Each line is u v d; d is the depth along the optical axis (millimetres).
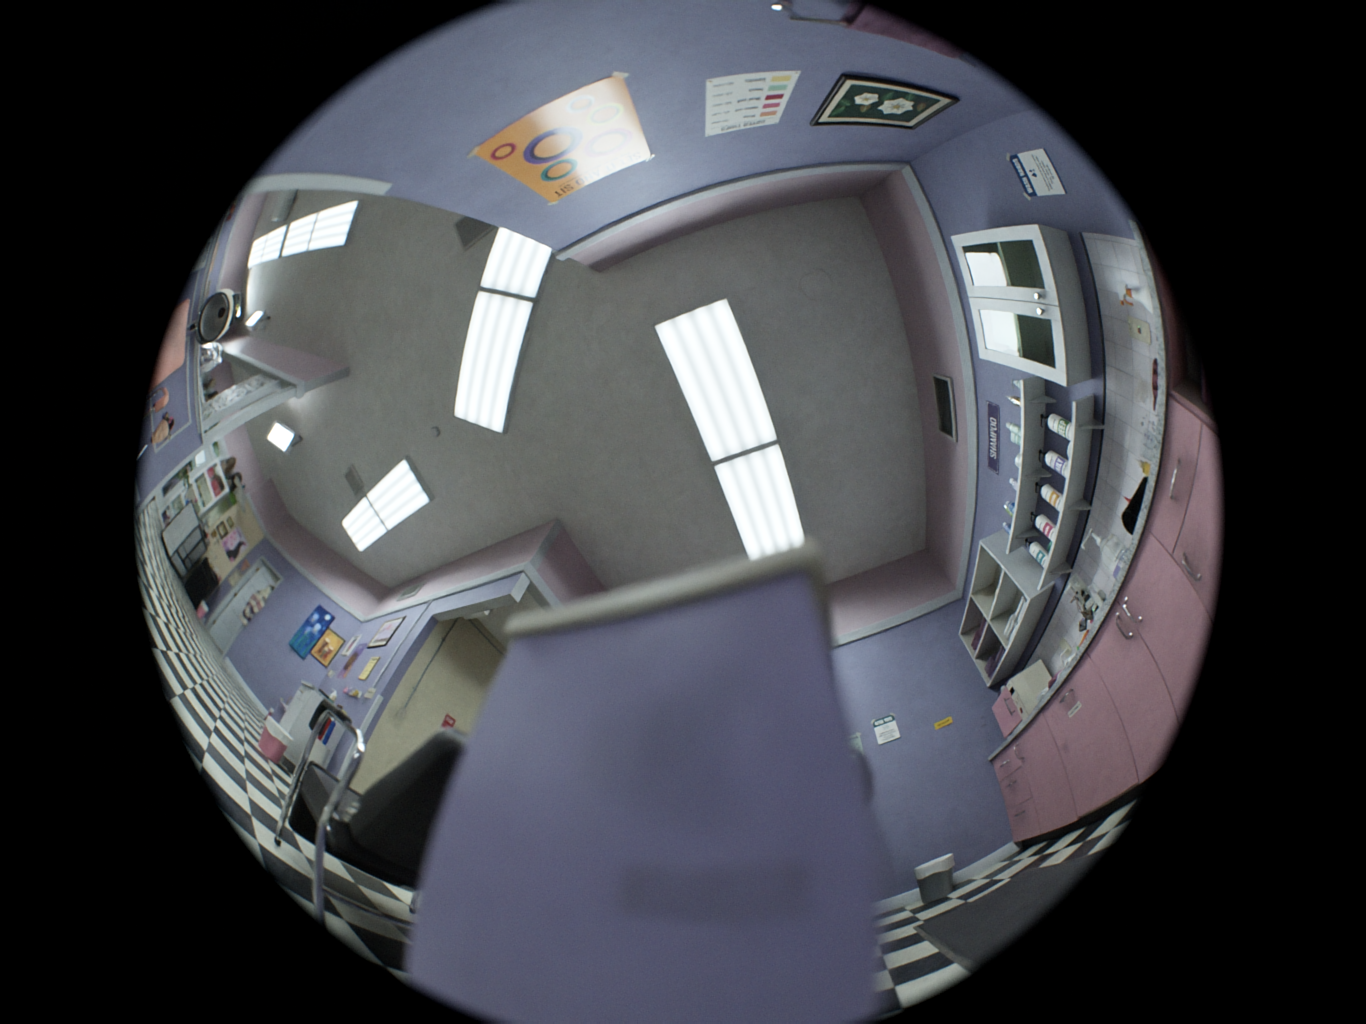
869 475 2840
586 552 3458
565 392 2630
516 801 197
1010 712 1154
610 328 2356
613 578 3616
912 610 2680
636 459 2911
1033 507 1263
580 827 169
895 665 2360
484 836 164
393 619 2908
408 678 2081
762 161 975
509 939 72
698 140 718
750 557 352
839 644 2800
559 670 328
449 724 2254
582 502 3157
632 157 743
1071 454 749
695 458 2878
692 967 59
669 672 278
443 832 165
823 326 2236
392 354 2386
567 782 207
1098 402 571
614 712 259
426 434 2844
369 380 2508
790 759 174
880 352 2277
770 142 787
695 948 73
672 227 1701
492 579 2614
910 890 769
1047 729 707
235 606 1829
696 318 2225
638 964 63
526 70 170
